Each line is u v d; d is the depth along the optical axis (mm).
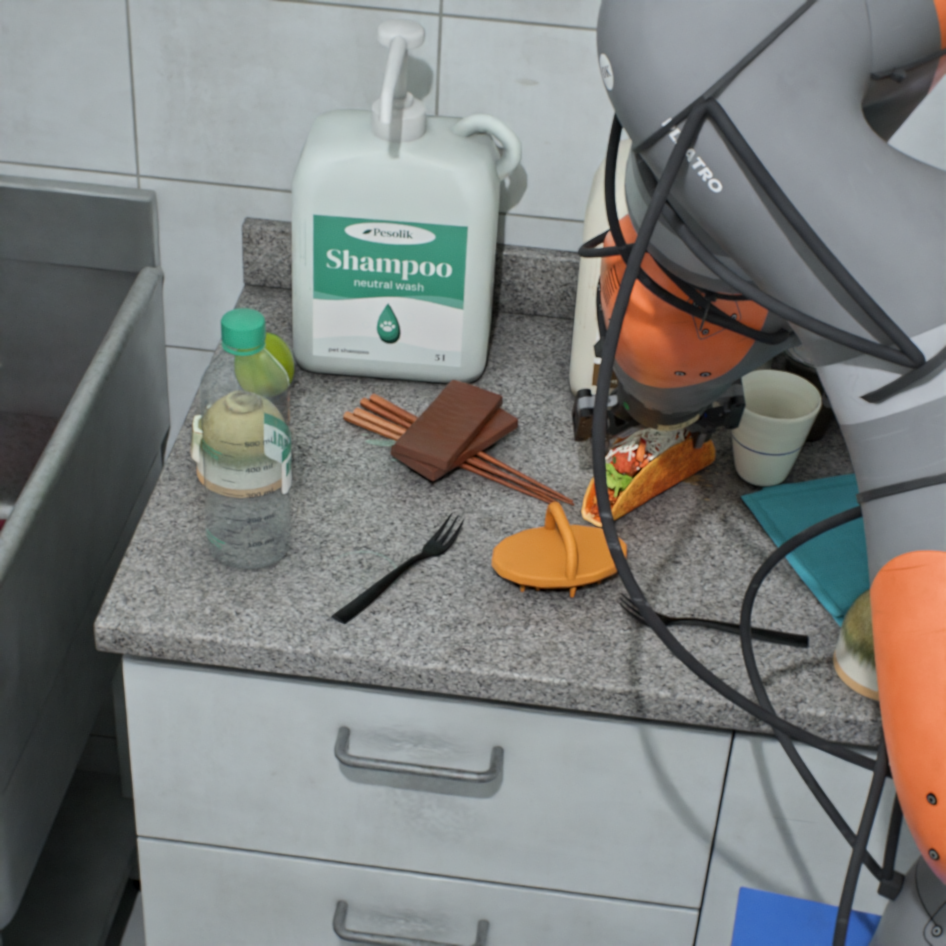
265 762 1566
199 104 1808
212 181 1856
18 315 1963
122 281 1921
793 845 1543
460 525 1568
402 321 1721
